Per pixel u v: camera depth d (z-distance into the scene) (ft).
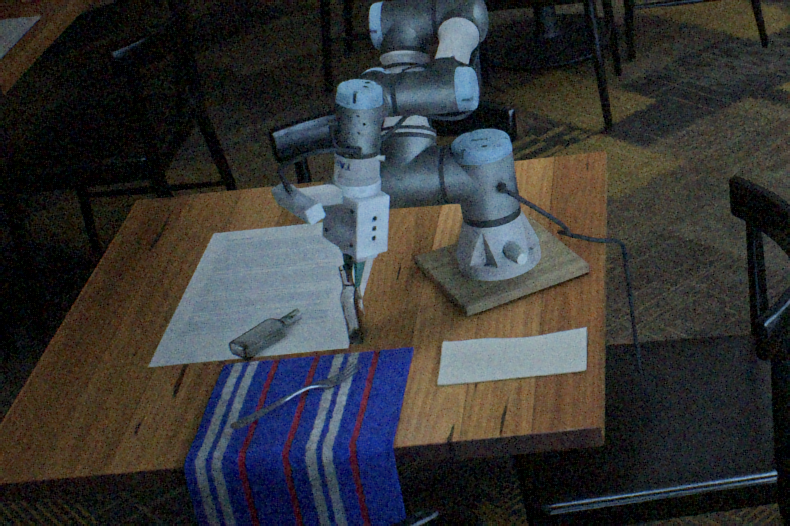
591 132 15.487
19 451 6.851
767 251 12.951
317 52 18.329
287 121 16.478
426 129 7.775
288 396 6.998
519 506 10.128
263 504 6.700
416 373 7.173
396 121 7.762
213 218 8.866
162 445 6.805
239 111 16.865
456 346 7.320
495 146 7.628
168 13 20.230
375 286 7.964
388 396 6.990
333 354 7.390
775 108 15.605
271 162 15.540
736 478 7.761
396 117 7.774
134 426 6.962
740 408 8.262
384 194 7.237
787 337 7.504
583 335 7.304
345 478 6.667
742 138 15.029
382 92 7.268
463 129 10.137
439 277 7.875
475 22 7.835
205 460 6.647
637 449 8.009
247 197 9.082
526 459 9.513
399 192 7.677
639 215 13.759
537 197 8.735
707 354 8.775
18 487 6.652
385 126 7.782
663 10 18.522
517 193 7.813
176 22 12.252
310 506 6.715
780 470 7.751
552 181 8.905
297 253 8.374
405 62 7.831
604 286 7.802
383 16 7.886
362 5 19.751
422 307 7.725
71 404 7.176
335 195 7.142
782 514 7.866
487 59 16.695
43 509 10.517
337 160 7.143
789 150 14.687
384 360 7.274
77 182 12.180
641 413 8.301
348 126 7.054
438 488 10.381
